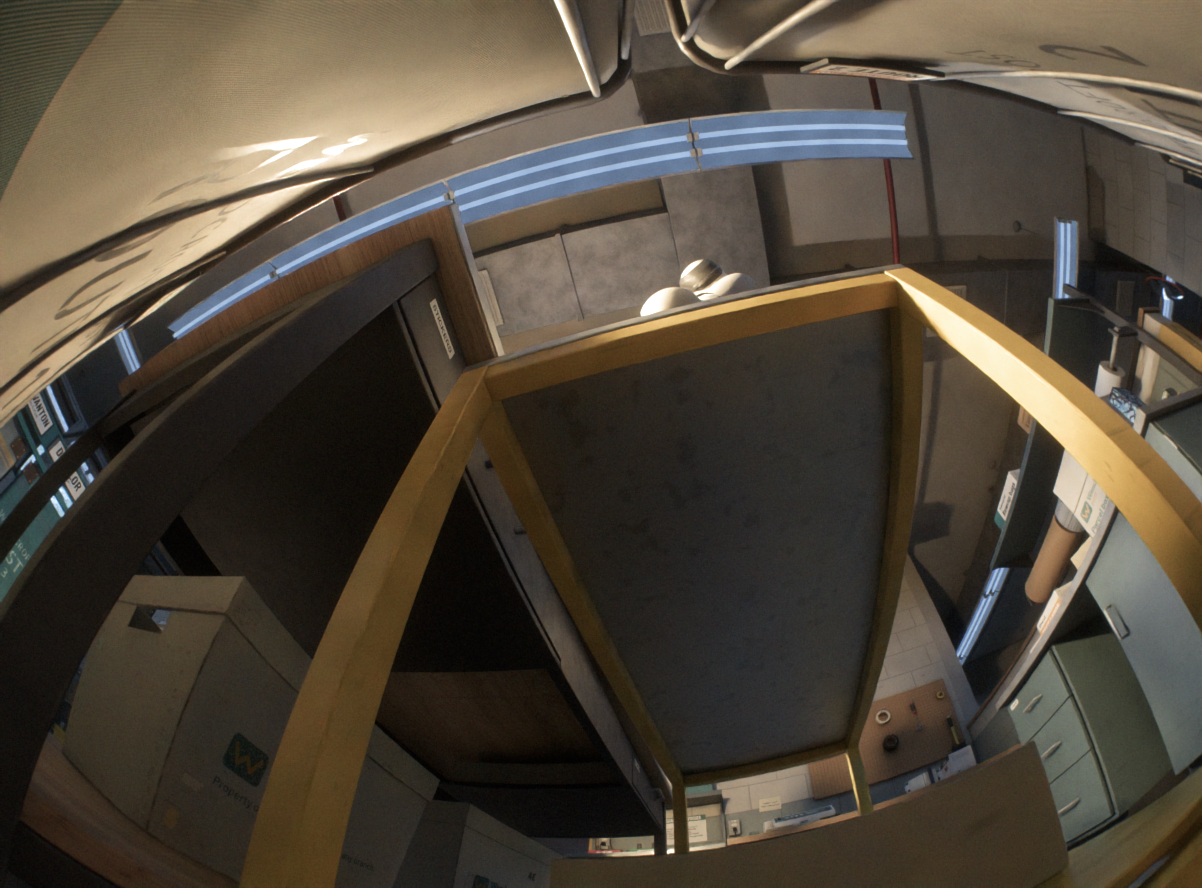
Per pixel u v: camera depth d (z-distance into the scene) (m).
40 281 0.113
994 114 2.095
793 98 2.332
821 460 0.546
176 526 0.702
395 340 0.458
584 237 2.572
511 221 2.848
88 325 0.314
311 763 0.158
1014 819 0.143
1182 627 0.460
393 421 0.510
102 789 0.185
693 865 0.206
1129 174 1.572
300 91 0.149
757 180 2.657
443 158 2.607
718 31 0.355
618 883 0.207
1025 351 0.246
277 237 2.808
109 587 0.120
